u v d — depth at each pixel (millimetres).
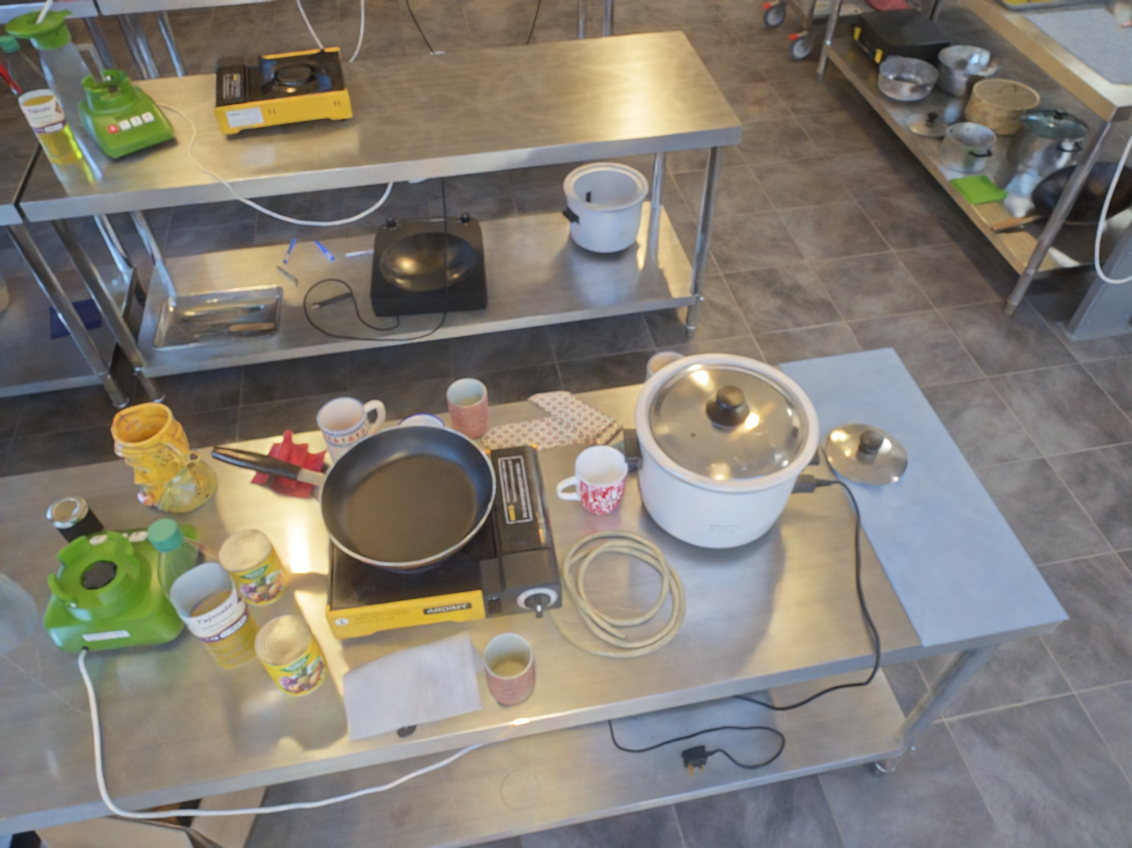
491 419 1531
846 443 1461
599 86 2363
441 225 2771
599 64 2452
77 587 1168
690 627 1252
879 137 3695
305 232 3251
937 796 1852
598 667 1211
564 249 2844
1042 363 2752
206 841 1439
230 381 2717
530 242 2871
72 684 1198
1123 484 2421
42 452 2523
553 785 1680
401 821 1637
